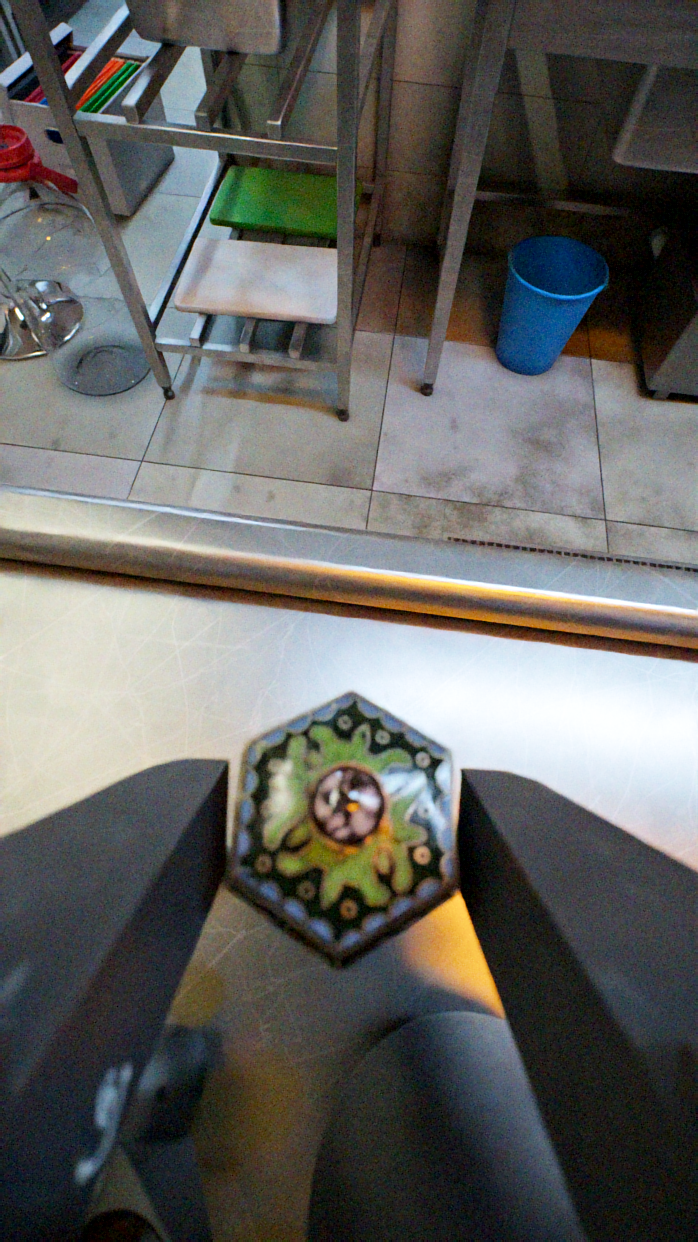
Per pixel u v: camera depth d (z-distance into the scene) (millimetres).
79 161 915
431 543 203
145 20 898
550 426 1415
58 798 178
